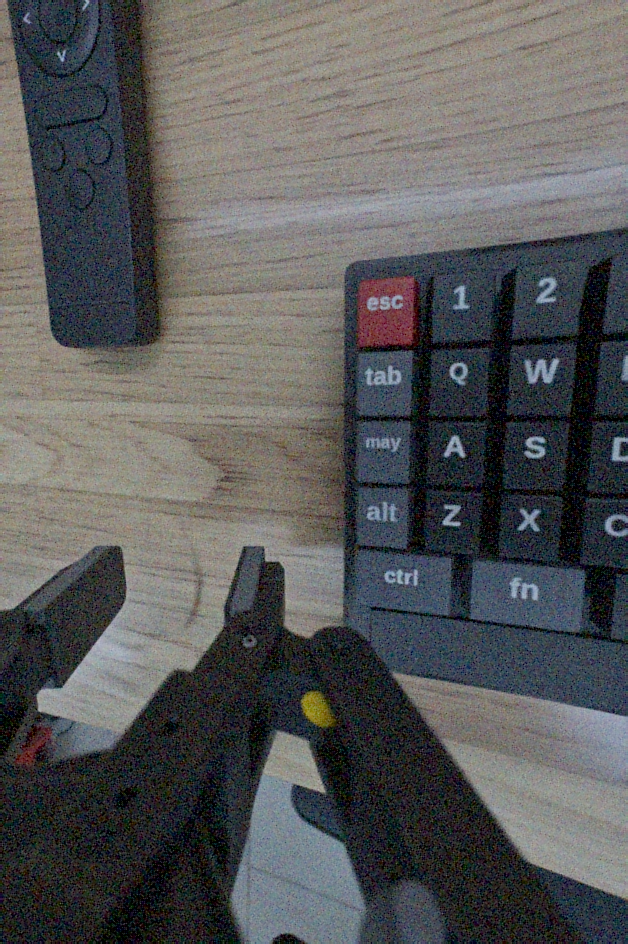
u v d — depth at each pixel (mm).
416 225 128
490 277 96
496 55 117
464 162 123
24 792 53
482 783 149
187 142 145
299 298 142
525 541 103
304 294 141
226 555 166
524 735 143
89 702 199
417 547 117
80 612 104
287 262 141
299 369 146
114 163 136
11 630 82
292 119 134
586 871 144
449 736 150
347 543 130
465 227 125
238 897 1166
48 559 194
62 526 188
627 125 112
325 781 73
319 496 151
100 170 137
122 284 141
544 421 99
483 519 117
